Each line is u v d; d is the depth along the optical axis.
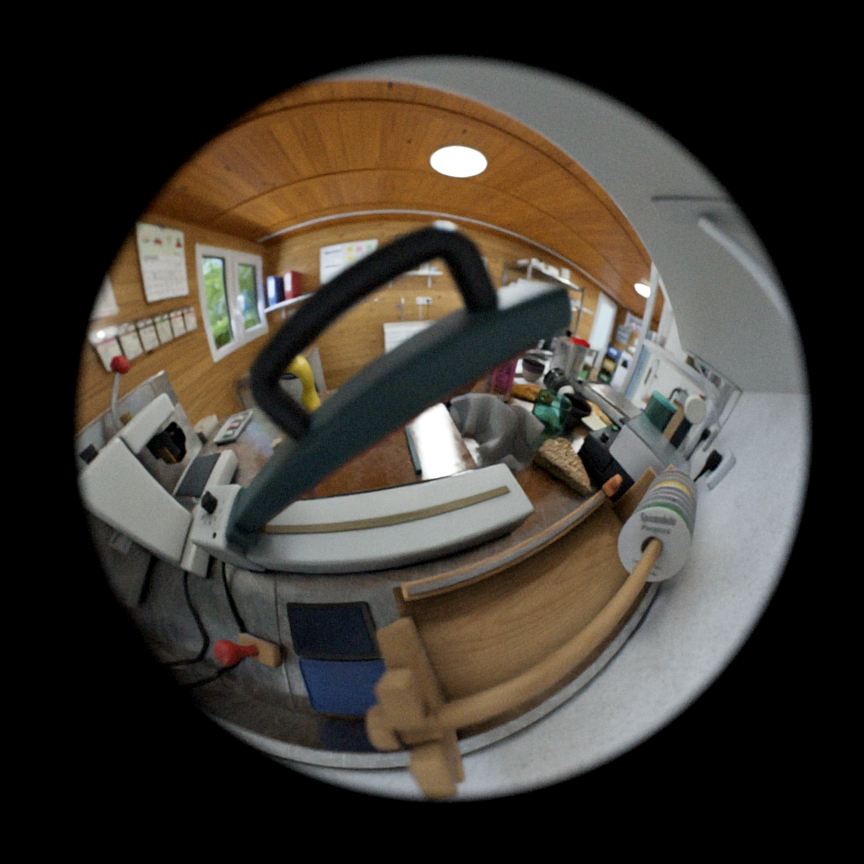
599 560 0.149
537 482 0.279
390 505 0.182
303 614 0.093
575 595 0.122
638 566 0.059
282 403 0.066
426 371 0.068
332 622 0.098
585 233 0.677
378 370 0.074
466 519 0.176
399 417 0.077
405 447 0.250
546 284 0.066
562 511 0.234
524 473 0.294
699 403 0.114
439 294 1.816
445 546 0.156
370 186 0.456
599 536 0.177
